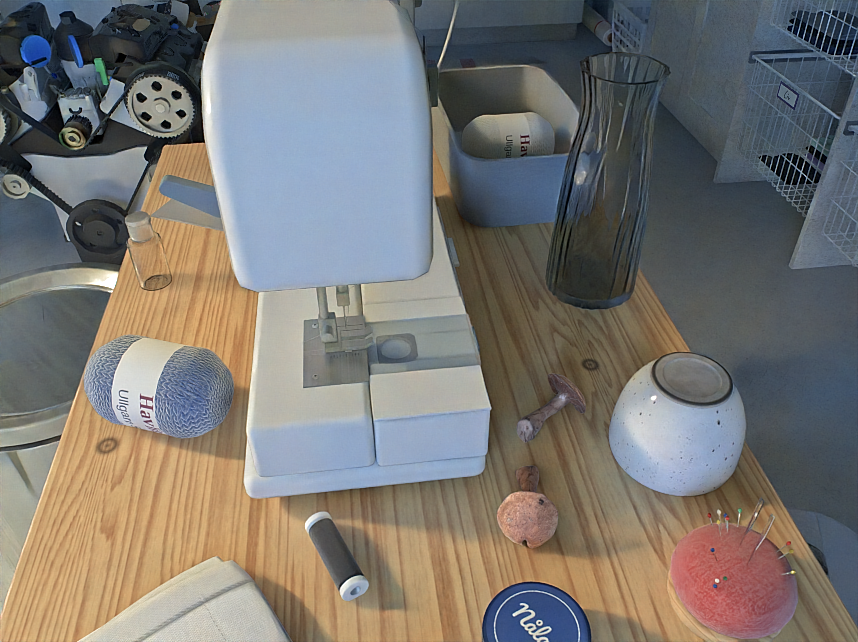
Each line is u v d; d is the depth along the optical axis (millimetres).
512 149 790
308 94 330
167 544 461
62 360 824
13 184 1650
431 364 480
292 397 454
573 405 552
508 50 3351
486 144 785
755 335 1762
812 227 1894
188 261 708
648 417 471
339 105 331
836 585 1005
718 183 2355
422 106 337
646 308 646
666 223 2164
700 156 2505
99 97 1735
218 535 466
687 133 2650
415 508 481
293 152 334
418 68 340
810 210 1871
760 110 2183
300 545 460
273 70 331
